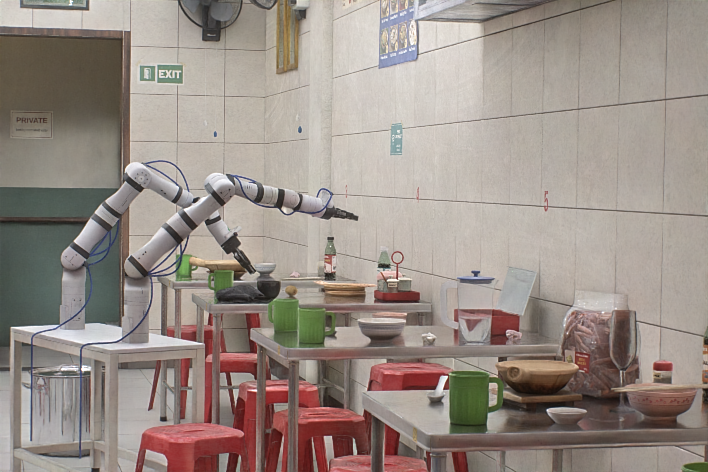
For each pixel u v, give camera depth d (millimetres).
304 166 8589
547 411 3077
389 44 6763
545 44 4872
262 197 5697
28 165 10842
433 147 6095
